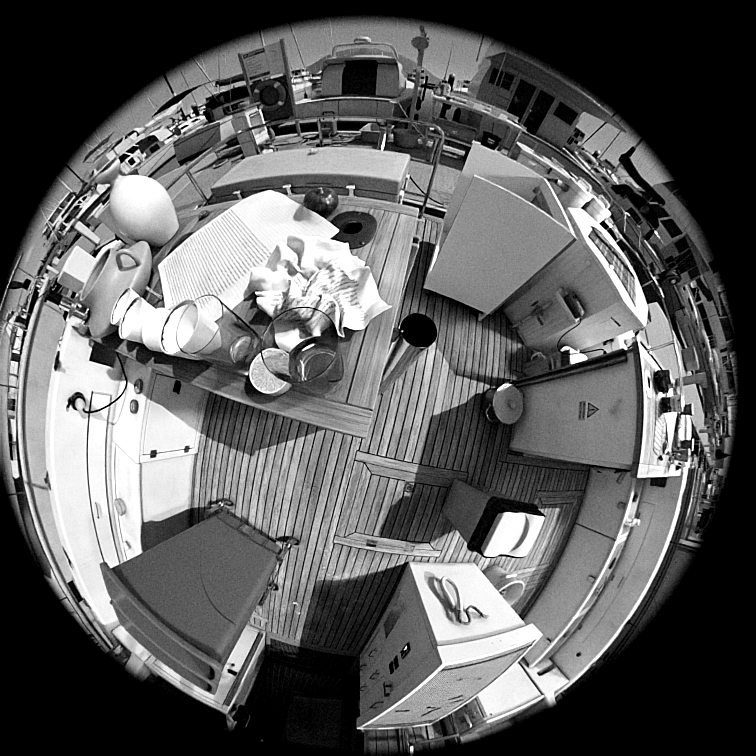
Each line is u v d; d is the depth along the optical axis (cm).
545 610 65.8
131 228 20.1
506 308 115.9
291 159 72.0
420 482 103.2
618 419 39.2
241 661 41.4
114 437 56.1
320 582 91.6
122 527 47.7
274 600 86.9
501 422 98.2
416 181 143.2
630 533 46.0
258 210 33.6
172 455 80.3
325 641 79.9
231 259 31.1
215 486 99.8
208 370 27.8
